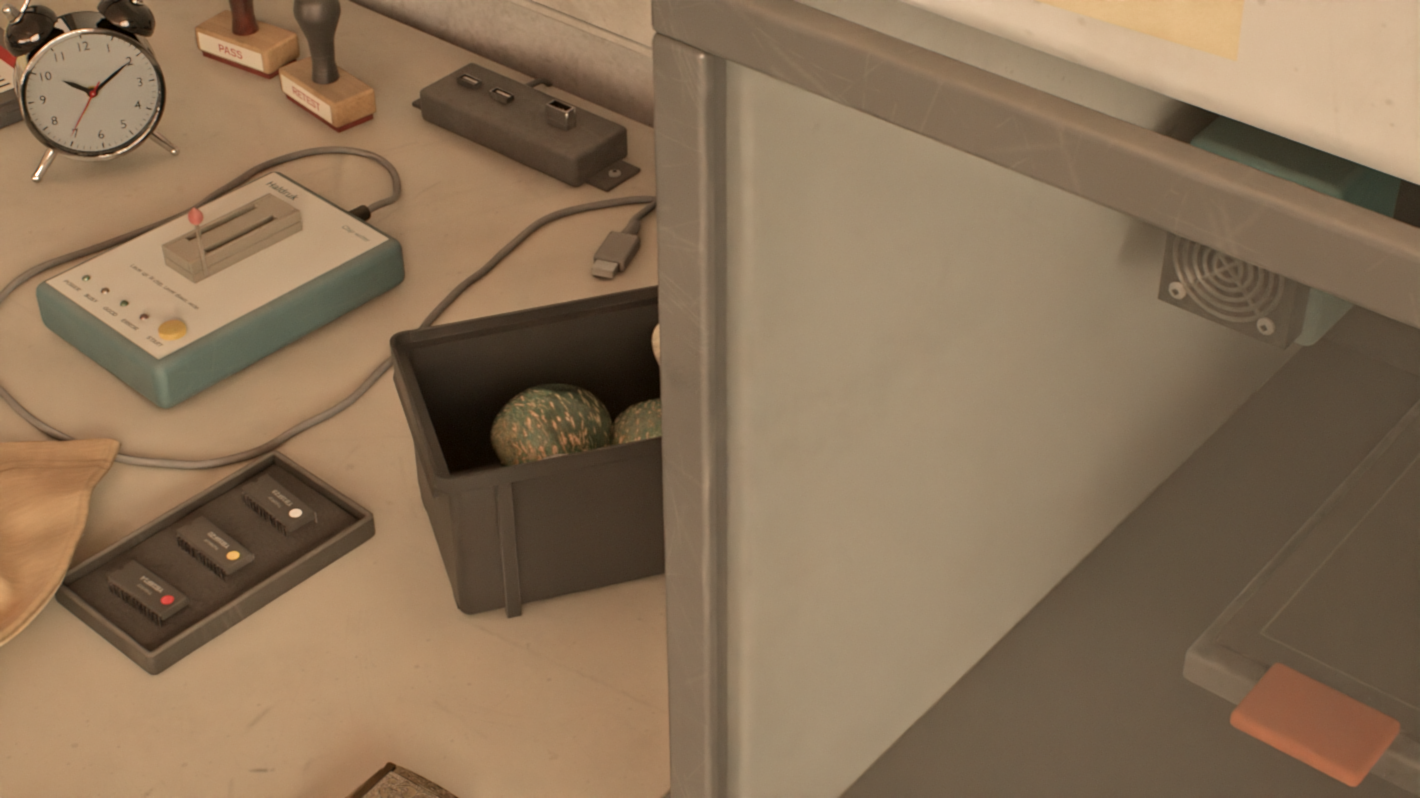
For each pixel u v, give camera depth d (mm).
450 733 863
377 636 908
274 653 900
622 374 982
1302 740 614
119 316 1040
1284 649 649
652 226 1154
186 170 1203
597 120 1203
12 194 1184
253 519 957
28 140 1229
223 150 1219
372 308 1096
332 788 841
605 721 868
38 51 1145
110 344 1029
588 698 878
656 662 894
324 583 934
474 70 1249
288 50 1284
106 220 1163
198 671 892
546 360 964
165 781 844
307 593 929
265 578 926
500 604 913
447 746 858
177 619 906
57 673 892
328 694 881
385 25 1335
